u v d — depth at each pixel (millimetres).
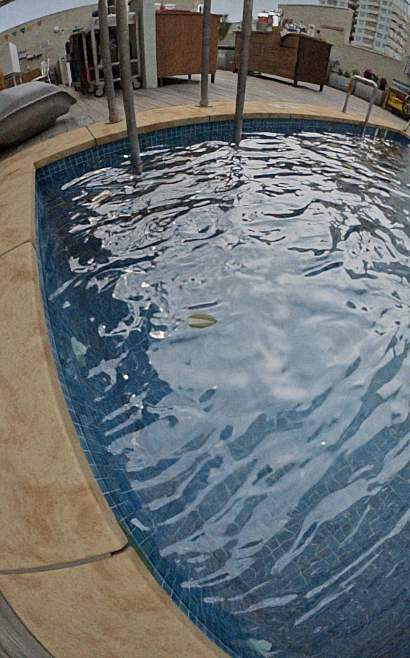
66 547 197
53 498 233
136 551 252
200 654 110
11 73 2269
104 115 1065
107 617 140
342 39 2289
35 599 129
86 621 127
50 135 946
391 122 1770
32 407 296
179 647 118
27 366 328
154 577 230
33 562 170
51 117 940
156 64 1409
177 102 1169
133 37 1242
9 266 438
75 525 217
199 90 1458
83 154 866
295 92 1779
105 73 722
